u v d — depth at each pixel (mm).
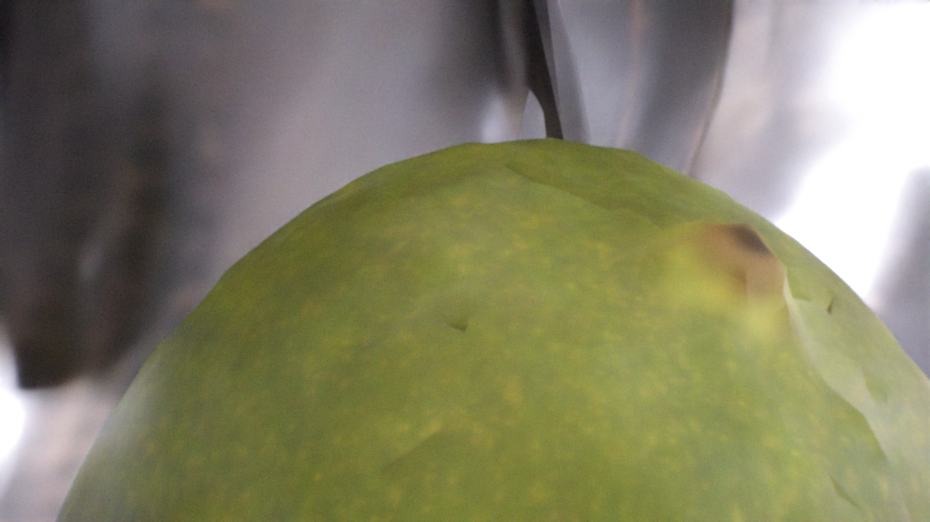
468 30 221
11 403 193
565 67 225
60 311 191
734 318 142
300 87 199
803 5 277
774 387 141
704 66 273
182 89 190
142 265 192
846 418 143
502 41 227
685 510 134
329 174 205
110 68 187
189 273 195
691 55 268
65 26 186
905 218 286
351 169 208
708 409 137
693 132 277
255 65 194
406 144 216
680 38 264
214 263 196
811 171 285
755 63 278
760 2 276
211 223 194
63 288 191
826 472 139
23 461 194
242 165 195
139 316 193
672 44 262
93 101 187
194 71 190
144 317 194
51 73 187
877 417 146
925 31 278
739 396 139
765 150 283
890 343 155
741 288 142
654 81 260
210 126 192
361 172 210
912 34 278
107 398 195
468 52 222
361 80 206
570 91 226
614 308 141
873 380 148
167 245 192
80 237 190
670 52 262
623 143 258
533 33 226
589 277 143
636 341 139
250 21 193
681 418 136
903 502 144
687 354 140
